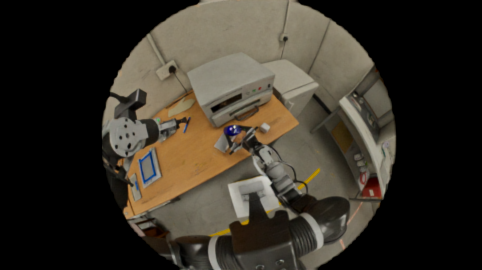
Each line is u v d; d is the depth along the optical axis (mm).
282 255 79
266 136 612
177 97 743
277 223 159
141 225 809
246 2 262
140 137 103
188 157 569
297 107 990
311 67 1358
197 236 154
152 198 454
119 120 63
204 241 126
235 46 622
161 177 516
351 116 685
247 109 614
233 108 533
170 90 639
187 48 441
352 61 640
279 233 120
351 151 1144
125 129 72
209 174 538
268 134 617
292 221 154
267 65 845
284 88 727
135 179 483
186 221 1025
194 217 1062
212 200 1170
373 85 498
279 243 93
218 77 475
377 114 607
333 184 1193
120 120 64
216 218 1080
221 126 636
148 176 491
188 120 643
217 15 311
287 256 77
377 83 427
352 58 609
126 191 67
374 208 772
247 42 627
